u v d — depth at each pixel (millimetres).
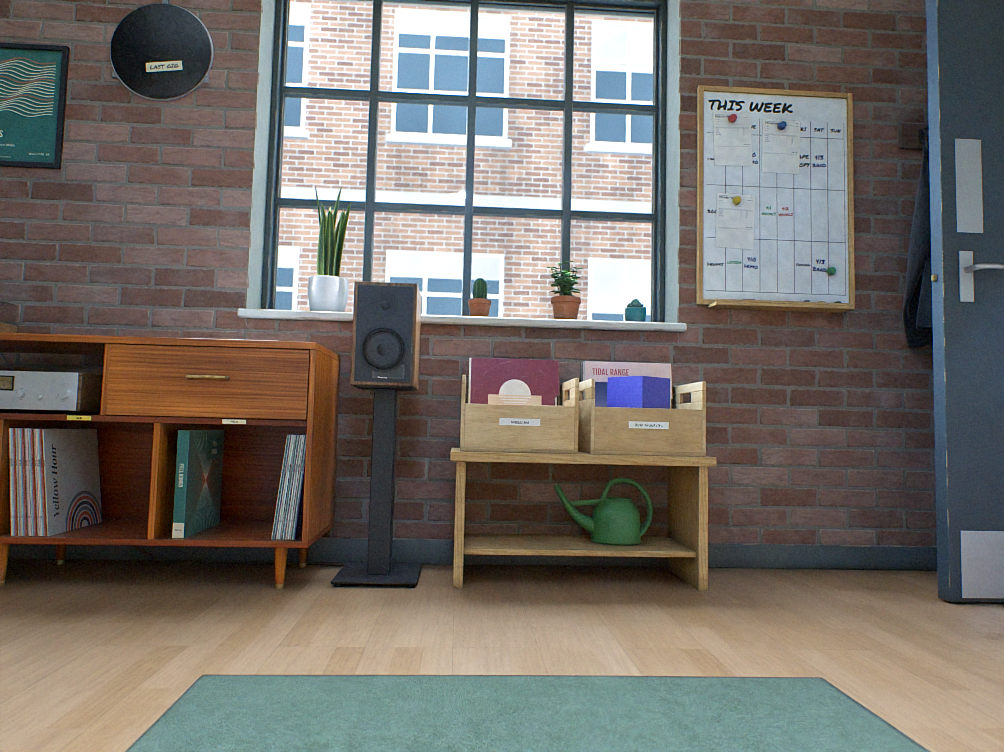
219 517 2410
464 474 2209
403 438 2586
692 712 1254
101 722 1168
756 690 1369
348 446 2569
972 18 2269
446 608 1944
